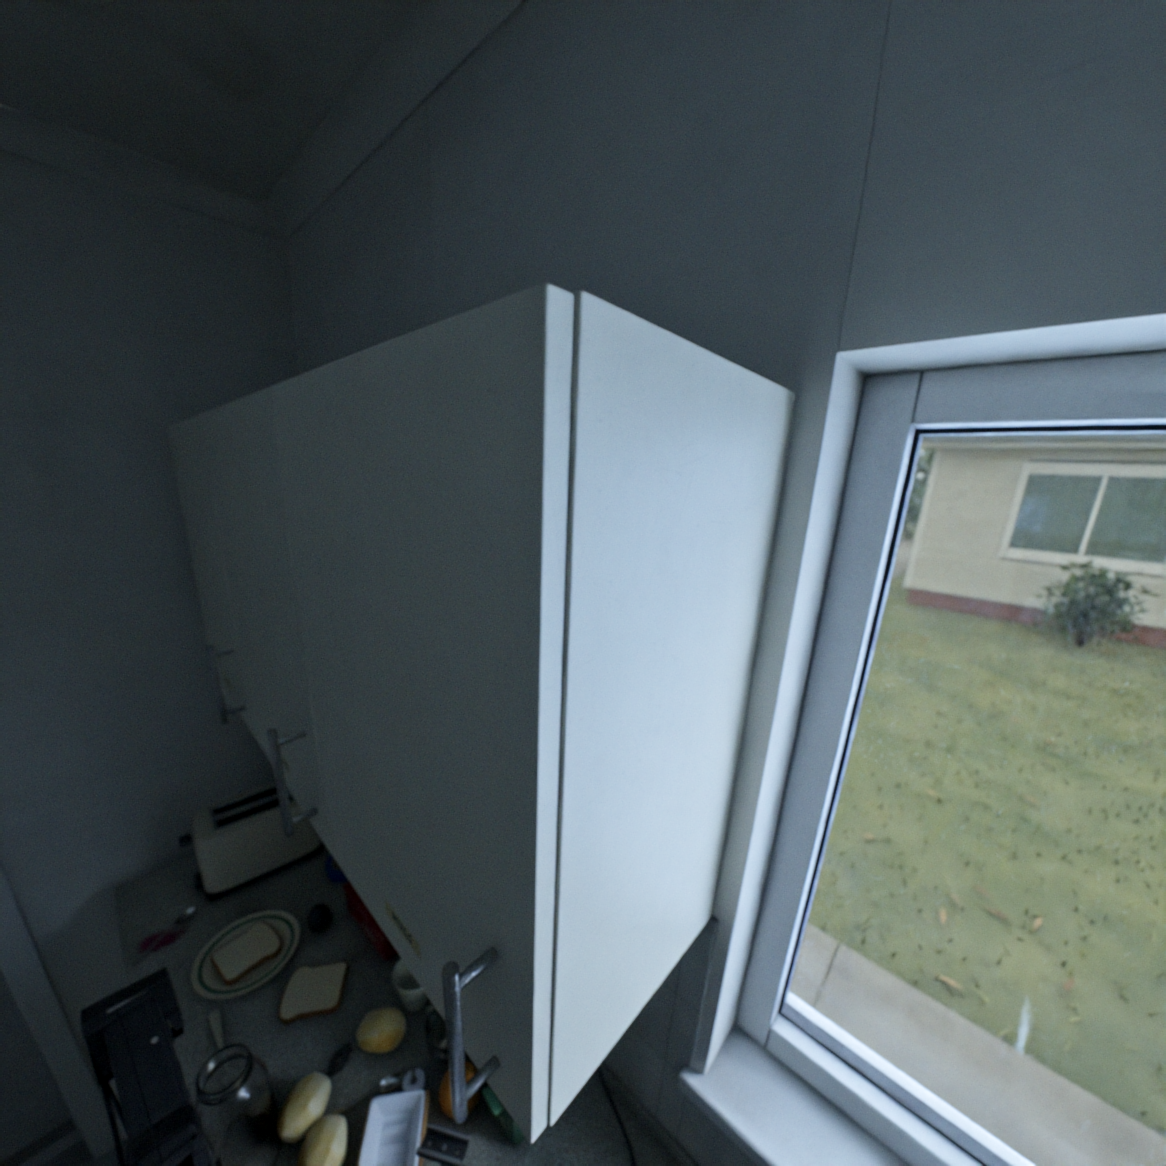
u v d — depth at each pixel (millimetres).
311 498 444
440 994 447
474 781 319
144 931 1022
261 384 1170
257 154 894
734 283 433
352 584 409
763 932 648
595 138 504
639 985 455
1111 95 261
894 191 340
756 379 352
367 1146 674
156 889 1128
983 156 304
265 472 537
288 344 1192
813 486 418
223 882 1101
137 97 750
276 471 506
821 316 389
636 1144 721
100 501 1003
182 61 680
